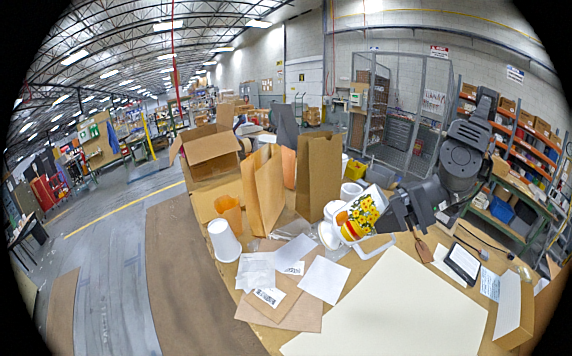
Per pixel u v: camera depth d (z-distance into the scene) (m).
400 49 2.993
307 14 4.429
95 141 2.432
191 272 1.283
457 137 0.132
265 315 0.341
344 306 0.358
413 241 0.514
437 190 0.183
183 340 0.762
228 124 0.941
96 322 0.539
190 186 0.862
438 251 0.454
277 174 0.585
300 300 0.380
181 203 2.152
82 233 1.373
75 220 1.571
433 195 0.186
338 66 4.800
